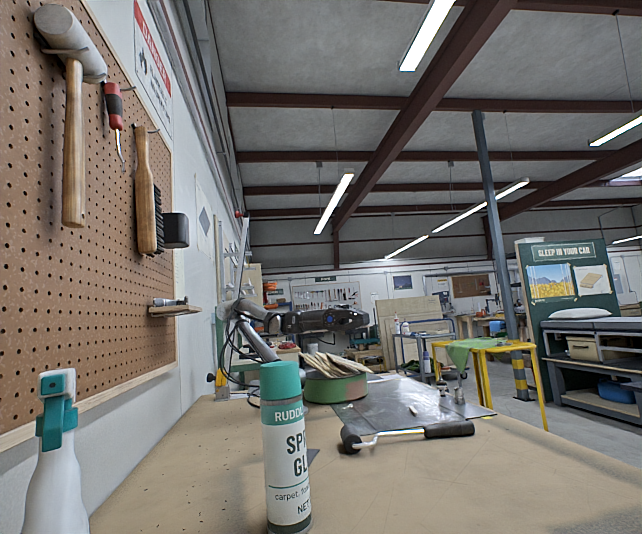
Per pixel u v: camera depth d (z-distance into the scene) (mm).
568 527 427
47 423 294
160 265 959
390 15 3082
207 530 482
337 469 636
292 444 464
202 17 2420
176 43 1471
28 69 453
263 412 478
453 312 8771
